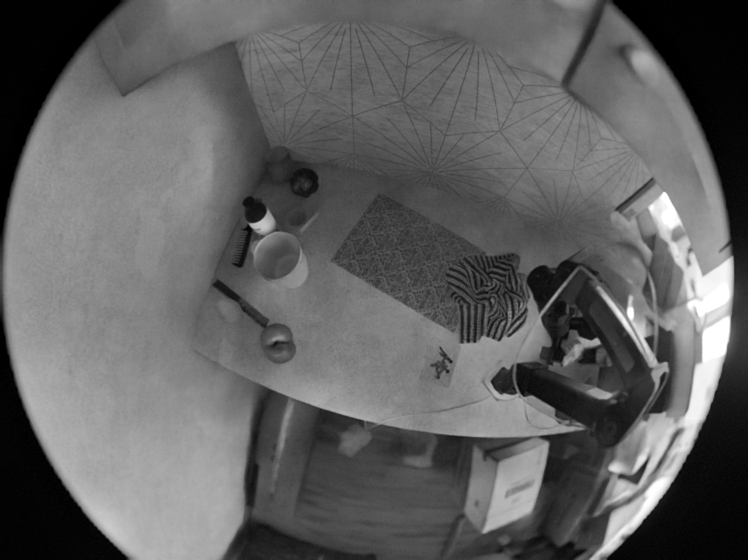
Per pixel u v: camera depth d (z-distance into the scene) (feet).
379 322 1.750
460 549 2.574
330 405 1.539
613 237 1.534
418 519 3.159
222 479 2.078
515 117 1.123
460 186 2.015
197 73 0.799
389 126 1.612
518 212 2.016
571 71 0.210
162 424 1.158
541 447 2.389
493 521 1.916
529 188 1.668
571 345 1.476
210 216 1.600
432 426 1.489
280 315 1.747
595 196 1.295
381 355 1.670
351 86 1.311
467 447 3.489
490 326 1.683
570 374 1.571
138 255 0.949
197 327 1.679
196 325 1.684
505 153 1.458
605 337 0.594
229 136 1.455
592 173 1.127
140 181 0.808
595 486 1.728
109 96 0.292
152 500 0.632
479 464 2.882
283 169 1.953
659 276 0.868
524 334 1.719
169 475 1.041
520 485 2.162
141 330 1.034
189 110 0.934
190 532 0.885
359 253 1.920
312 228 1.996
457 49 0.831
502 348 1.684
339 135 1.825
